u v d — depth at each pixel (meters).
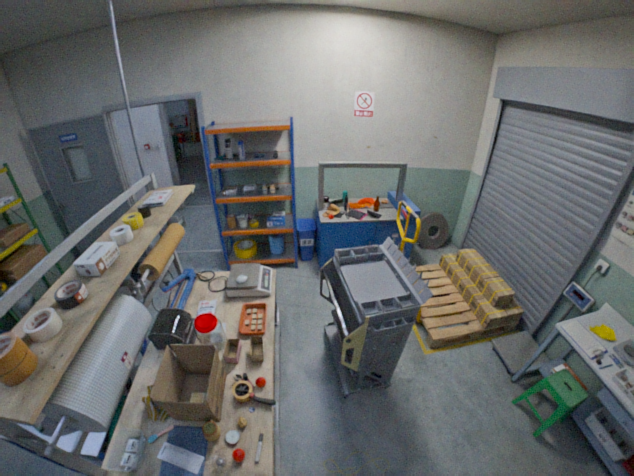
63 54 1.938
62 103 2.206
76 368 0.635
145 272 1.210
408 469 1.399
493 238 2.833
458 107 2.783
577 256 1.731
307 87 2.561
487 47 2.386
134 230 1.082
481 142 2.970
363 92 2.634
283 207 3.313
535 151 2.121
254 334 1.487
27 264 2.072
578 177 1.690
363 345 1.497
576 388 1.341
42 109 2.183
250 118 2.676
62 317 0.619
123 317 0.876
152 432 0.949
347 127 2.842
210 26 2.099
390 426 1.675
